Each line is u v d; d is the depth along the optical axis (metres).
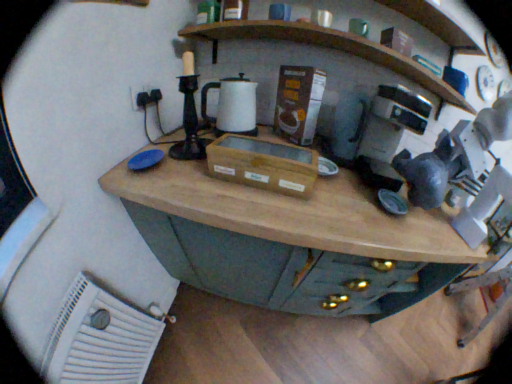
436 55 0.284
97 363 0.175
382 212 0.338
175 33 0.414
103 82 0.259
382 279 0.414
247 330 0.801
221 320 0.833
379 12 0.284
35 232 0.137
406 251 0.253
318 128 0.736
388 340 0.661
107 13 0.124
